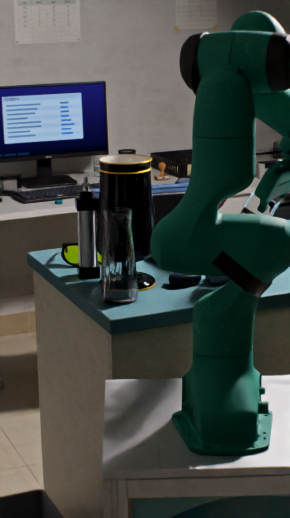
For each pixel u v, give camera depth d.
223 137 1.704
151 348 2.209
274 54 1.730
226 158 1.712
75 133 4.355
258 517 2.440
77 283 2.380
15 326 4.678
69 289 2.358
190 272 1.782
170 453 1.749
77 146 4.369
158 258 1.778
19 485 3.291
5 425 3.736
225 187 1.723
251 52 1.743
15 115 4.255
